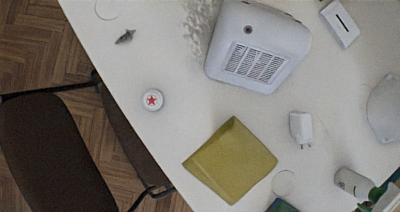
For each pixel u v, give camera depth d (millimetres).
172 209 1225
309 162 516
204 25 479
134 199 1202
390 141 530
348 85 519
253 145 476
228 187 492
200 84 484
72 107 1151
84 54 1147
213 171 486
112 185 1188
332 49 511
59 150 499
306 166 515
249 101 495
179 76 479
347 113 522
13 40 1096
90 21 455
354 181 454
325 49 509
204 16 479
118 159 1186
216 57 426
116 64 465
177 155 485
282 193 512
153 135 478
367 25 520
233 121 485
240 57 411
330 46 510
